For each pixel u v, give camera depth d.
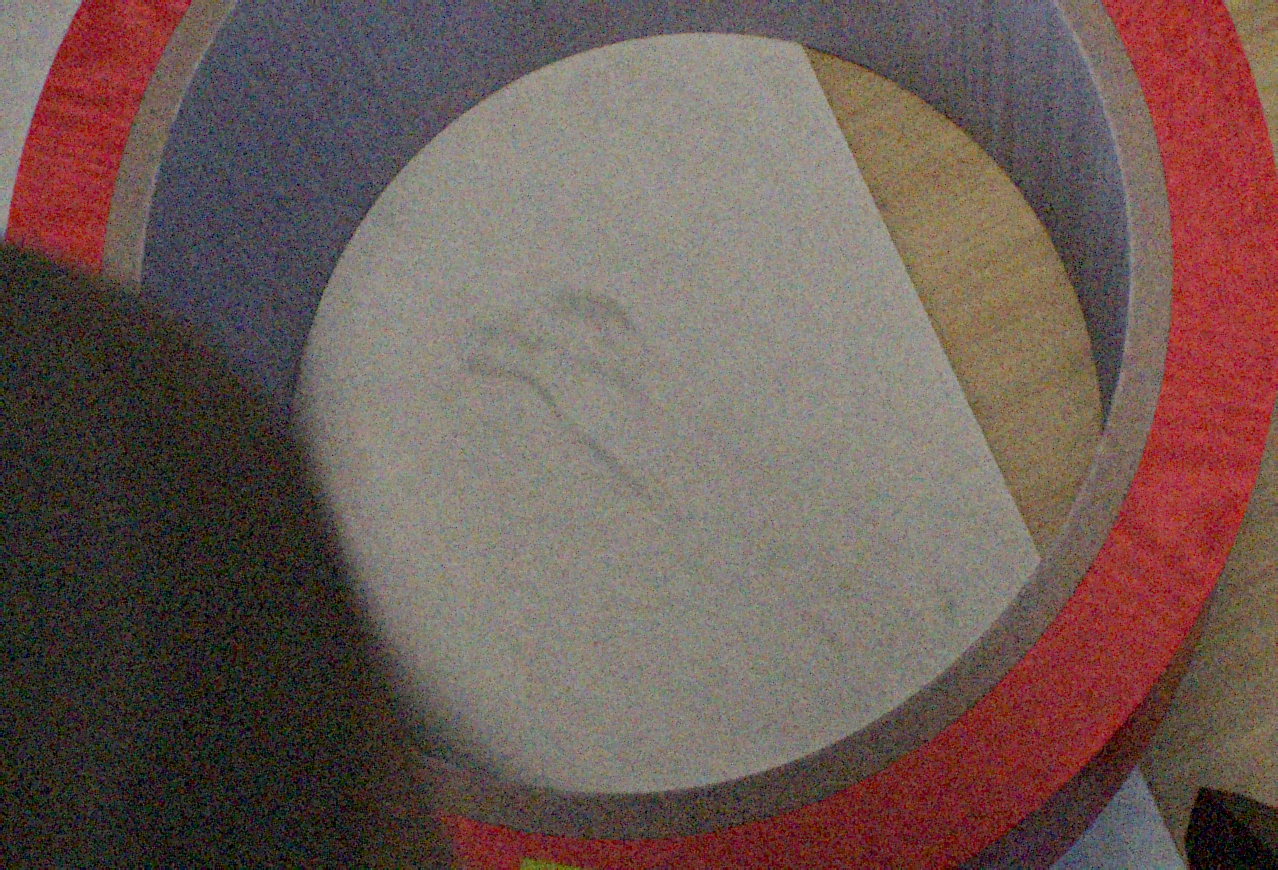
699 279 0.287
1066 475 0.280
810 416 0.283
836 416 0.282
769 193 0.289
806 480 0.281
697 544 0.281
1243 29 0.289
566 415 0.285
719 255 0.288
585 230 0.290
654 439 0.284
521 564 0.282
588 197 0.291
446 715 0.279
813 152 0.289
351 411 0.288
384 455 0.286
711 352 0.285
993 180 0.288
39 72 0.301
